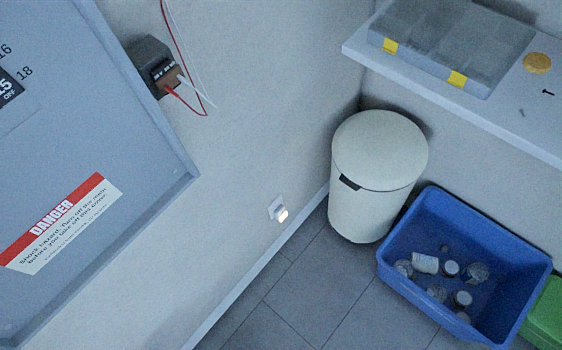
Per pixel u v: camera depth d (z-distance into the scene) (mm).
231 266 1300
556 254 1220
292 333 1469
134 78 399
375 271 1551
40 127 366
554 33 735
